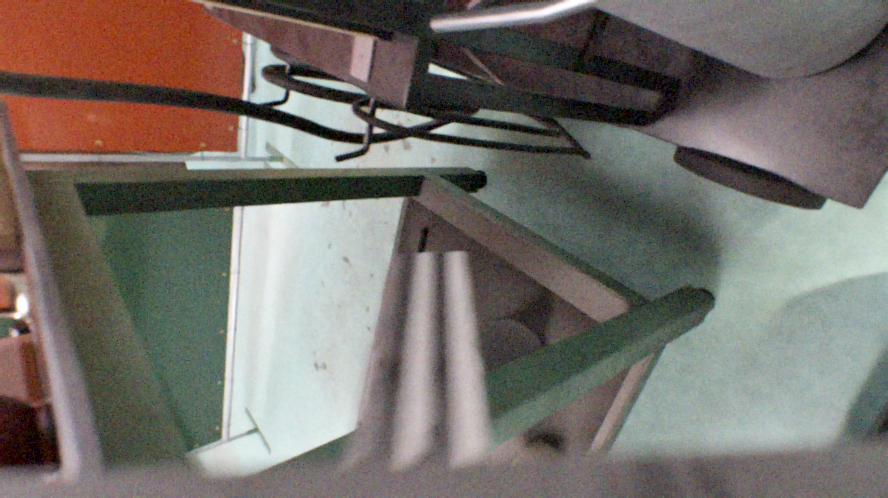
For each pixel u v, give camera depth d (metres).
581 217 0.990
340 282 1.755
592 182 0.962
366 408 0.058
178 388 2.165
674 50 0.677
